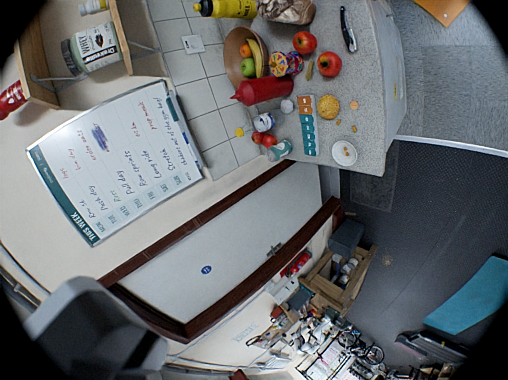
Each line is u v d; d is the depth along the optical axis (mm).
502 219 407
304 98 467
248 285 1160
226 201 809
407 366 1756
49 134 297
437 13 336
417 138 831
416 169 925
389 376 2126
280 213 1282
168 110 556
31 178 276
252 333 1358
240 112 753
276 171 977
